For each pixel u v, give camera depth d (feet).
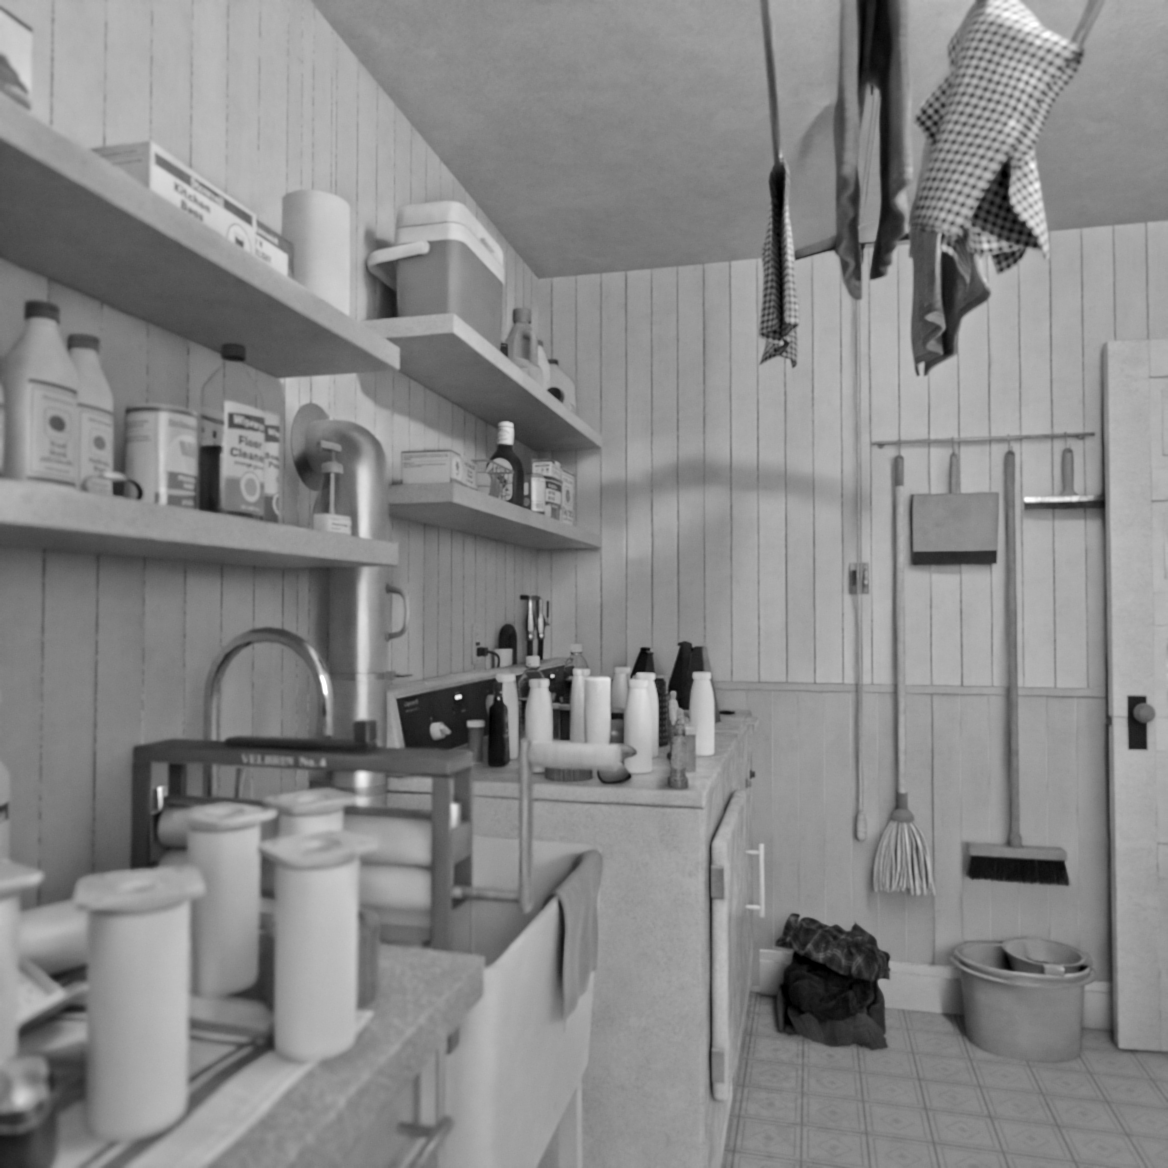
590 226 9.161
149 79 4.367
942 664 9.417
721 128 7.302
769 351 5.869
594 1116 5.530
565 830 5.622
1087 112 7.065
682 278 10.194
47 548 3.713
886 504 9.595
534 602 10.386
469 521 7.241
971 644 9.354
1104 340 9.124
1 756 3.547
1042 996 8.226
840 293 9.793
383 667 5.597
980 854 8.975
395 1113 2.629
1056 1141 7.029
